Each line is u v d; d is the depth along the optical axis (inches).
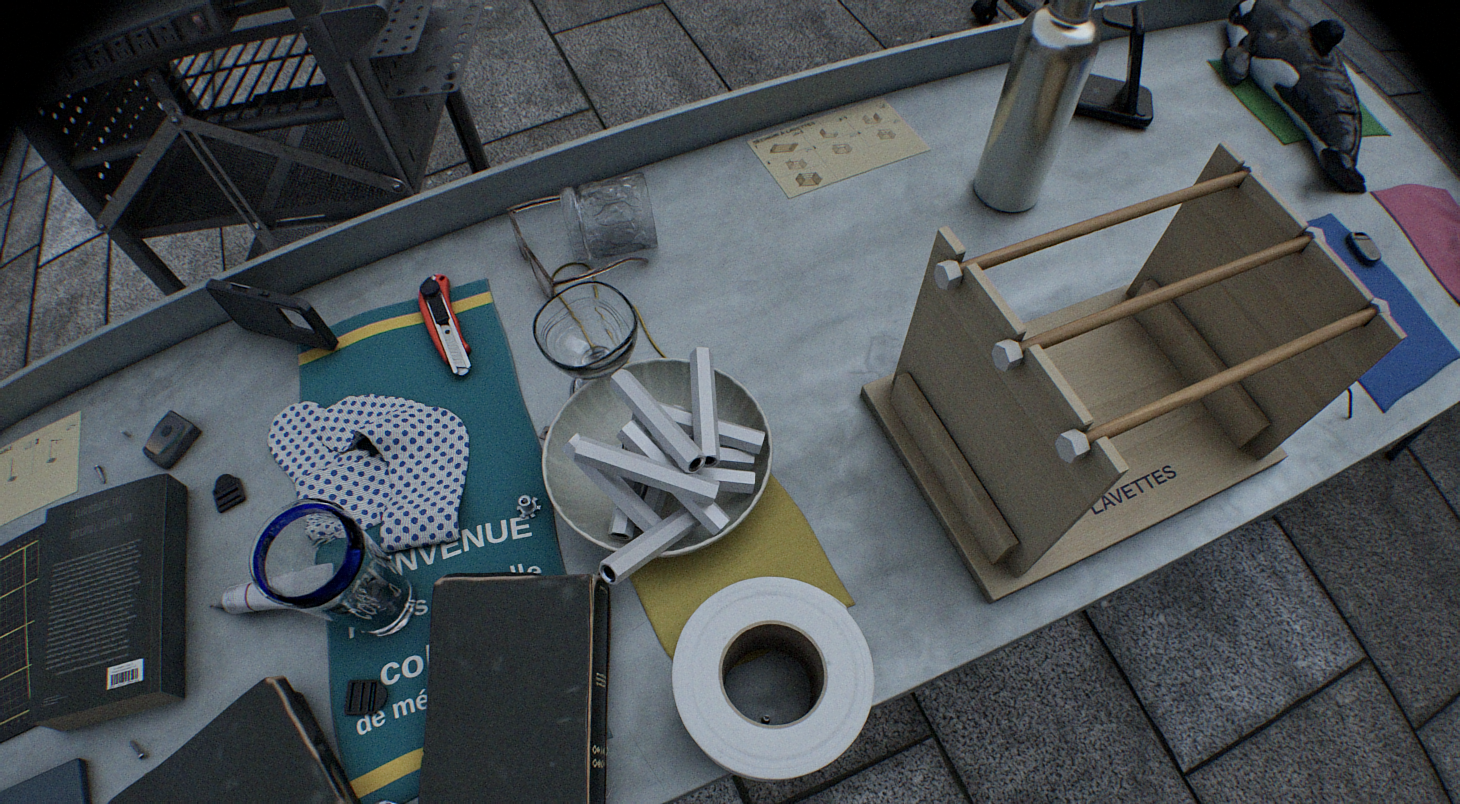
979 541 26.51
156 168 53.58
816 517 27.91
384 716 25.26
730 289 32.38
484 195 33.37
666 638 26.14
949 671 25.50
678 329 31.58
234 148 54.73
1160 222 33.66
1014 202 33.22
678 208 34.43
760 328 31.49
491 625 24.91
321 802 22.84
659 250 33.40
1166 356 29.75
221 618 26.86
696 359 26.65
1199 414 28.66
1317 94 34.39
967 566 26.81
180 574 27.18
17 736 25.02
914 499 28.10
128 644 24.82
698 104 34.02
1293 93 35.50
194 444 30.04
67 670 24.36
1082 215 33.84
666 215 34.27
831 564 27.14
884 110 36.98
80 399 31.34
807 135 36.27
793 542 27.48
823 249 33.18
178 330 31.84
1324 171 35.39
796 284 32.40
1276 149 35.99
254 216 49.62
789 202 34.41
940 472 27.32
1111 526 26.82
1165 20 39.82
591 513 27.24
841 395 30.04
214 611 26.97
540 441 29.54
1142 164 35.30
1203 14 40.31
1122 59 38.94
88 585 25.73
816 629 21.76
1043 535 23.26
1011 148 30.76
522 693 24.13
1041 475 22.03
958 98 37.37
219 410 30.69
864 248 33.16
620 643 26.15
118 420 30.73
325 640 26.44
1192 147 35.89
